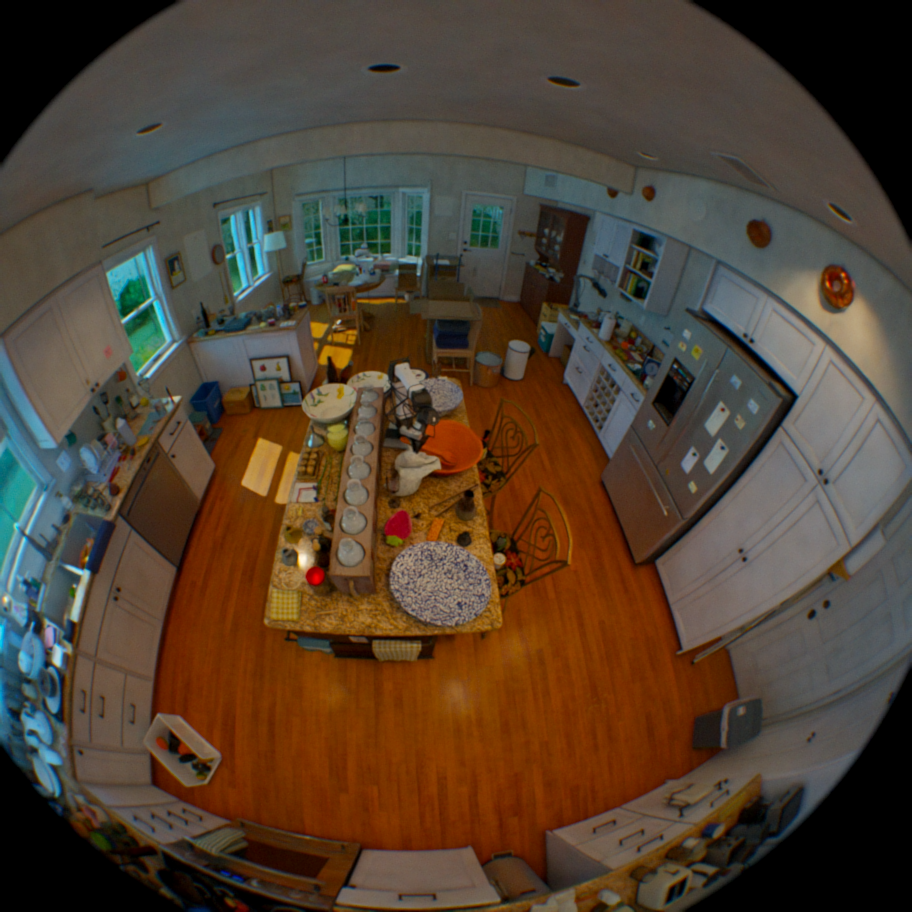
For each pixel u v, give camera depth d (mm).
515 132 1576
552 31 236
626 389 2566
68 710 410
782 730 565
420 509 1470
